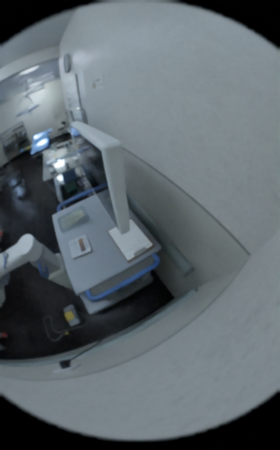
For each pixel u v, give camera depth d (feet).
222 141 0.868
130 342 1.200
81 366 0.750
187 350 0.401
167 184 1.857
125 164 2.744
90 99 2.576
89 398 0.176
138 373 0.371
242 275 0.816
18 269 4.731
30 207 7.272
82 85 2.472
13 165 12.770
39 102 10.921
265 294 0.334
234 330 0.308
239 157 0.809
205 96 0.720
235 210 1.074
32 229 6.193
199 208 1.516
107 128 2.628
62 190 5.894
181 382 0.189
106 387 0.282
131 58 0.898
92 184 1.886
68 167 4.521
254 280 0.547
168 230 2.447
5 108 7.880
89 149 1.121
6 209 7.348
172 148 1.425
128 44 0.703
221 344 0.284
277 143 0.468
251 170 0.767
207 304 0.900
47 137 10.205
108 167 0.926
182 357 0.360
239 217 1.059
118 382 0.320
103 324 3.713
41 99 10.752
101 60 1.265
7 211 7.205
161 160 1.711
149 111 1.364
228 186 1.040
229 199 1.090
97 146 0.879
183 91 0.841
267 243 0.816
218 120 0.780
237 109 0.584
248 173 0.804
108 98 1.912
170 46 0.492
